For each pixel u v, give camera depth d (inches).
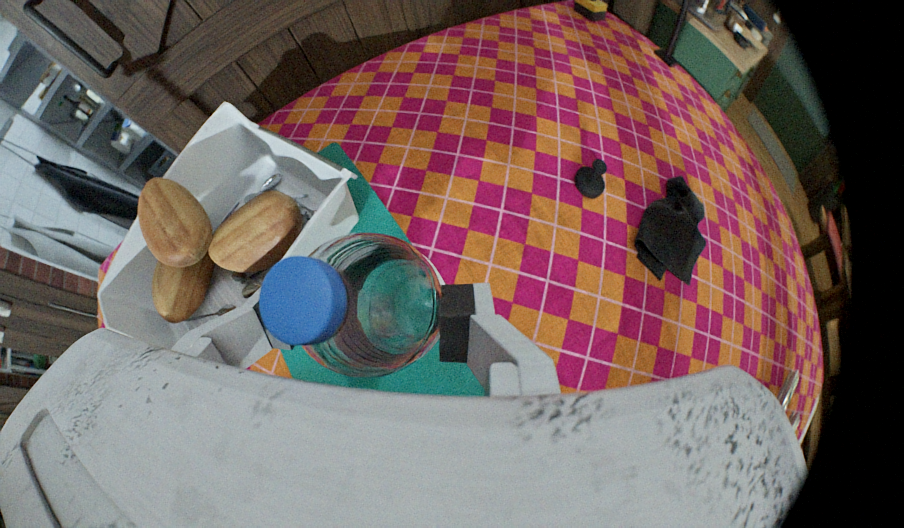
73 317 38.52
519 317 11.92
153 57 14.96
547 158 13.34
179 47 15.39
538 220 12.74
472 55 17.16
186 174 15.44
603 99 12.73
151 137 59.88
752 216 5.82
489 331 2.35
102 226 52.55
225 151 16.49
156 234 12.59
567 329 10.91
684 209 8.08
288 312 2.20
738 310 5.99
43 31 7.22
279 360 15.26
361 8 18.68
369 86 19.17
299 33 19.26
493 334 2.30
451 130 15.83
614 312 10.15
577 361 10.32
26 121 31.82
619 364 9.37
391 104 17.92
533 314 11.71
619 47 12.88
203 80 18.98
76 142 47.19
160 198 13.03
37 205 34.69
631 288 10.02
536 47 15.58
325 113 19.67
